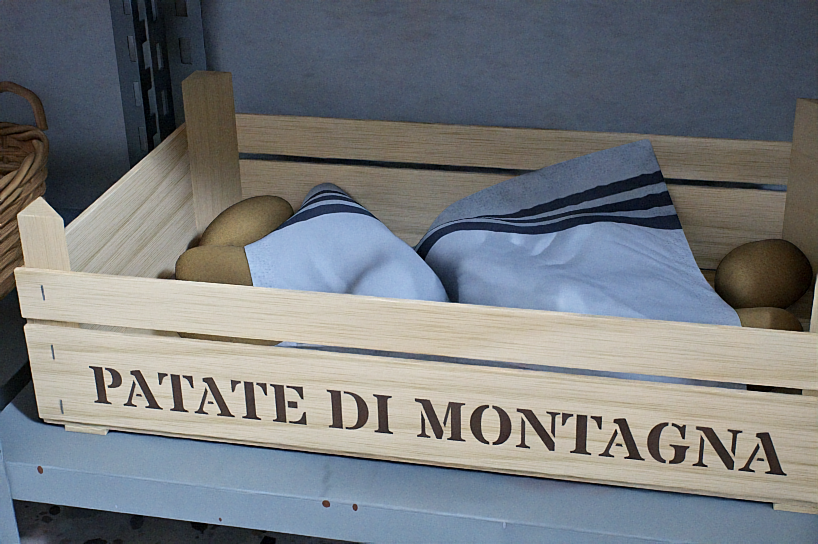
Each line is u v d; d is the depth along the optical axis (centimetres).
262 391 78.8
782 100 100.3
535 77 104.0
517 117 105.8
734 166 96.7
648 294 86.9
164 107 112.7
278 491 77.4
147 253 96.9
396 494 76.8
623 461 75.2
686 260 93.3
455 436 77.0
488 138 100.2
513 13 102.1
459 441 77.1
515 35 102.9
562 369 79.5
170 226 100.8
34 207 78.7
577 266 91.5
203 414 80.6
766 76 99.8
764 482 73.6
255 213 100.3
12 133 107.8
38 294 79.5
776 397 71.2
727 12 98.4
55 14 111.2
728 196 97.8
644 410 73.4
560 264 91.1
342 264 94.4
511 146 100.0
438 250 96.2
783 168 95.9
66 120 115.4
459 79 105.5
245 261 94.0
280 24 106.9
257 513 78.2
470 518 74.7
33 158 101.0
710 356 71.0
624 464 75.2
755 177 96.7
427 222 104.5
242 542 92.4
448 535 75.6
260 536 93.0
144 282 77.4
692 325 70.5
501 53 103.7
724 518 73.9
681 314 83.9
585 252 93.6
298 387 78.1
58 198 119.2
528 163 100.3
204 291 76.7
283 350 77.3
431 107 107.1
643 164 98.1
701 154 96.9
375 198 104.6
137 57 105.7
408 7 103.9
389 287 88.0
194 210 105.3
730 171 97.0
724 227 99.0
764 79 99.9
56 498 81.3
